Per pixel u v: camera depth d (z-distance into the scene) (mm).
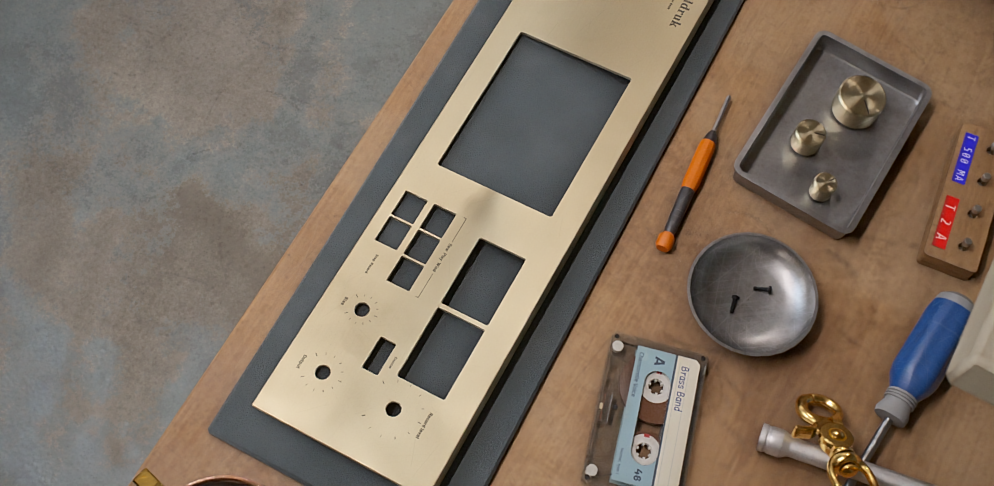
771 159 913
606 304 864
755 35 954
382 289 847
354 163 896
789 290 865
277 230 1792
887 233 895
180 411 821
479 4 946
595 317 860
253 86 1880
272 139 1847
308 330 836
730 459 826
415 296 844
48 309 1730
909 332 867
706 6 940
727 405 840
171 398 1690
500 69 925
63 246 1767
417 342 832
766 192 892
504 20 938
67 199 1795
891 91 940
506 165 895
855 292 877
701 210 895
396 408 822
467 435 816
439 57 933
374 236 865
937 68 950
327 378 821
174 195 1805
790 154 915
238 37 1911
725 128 922
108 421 1674
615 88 924
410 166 887
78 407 1680
